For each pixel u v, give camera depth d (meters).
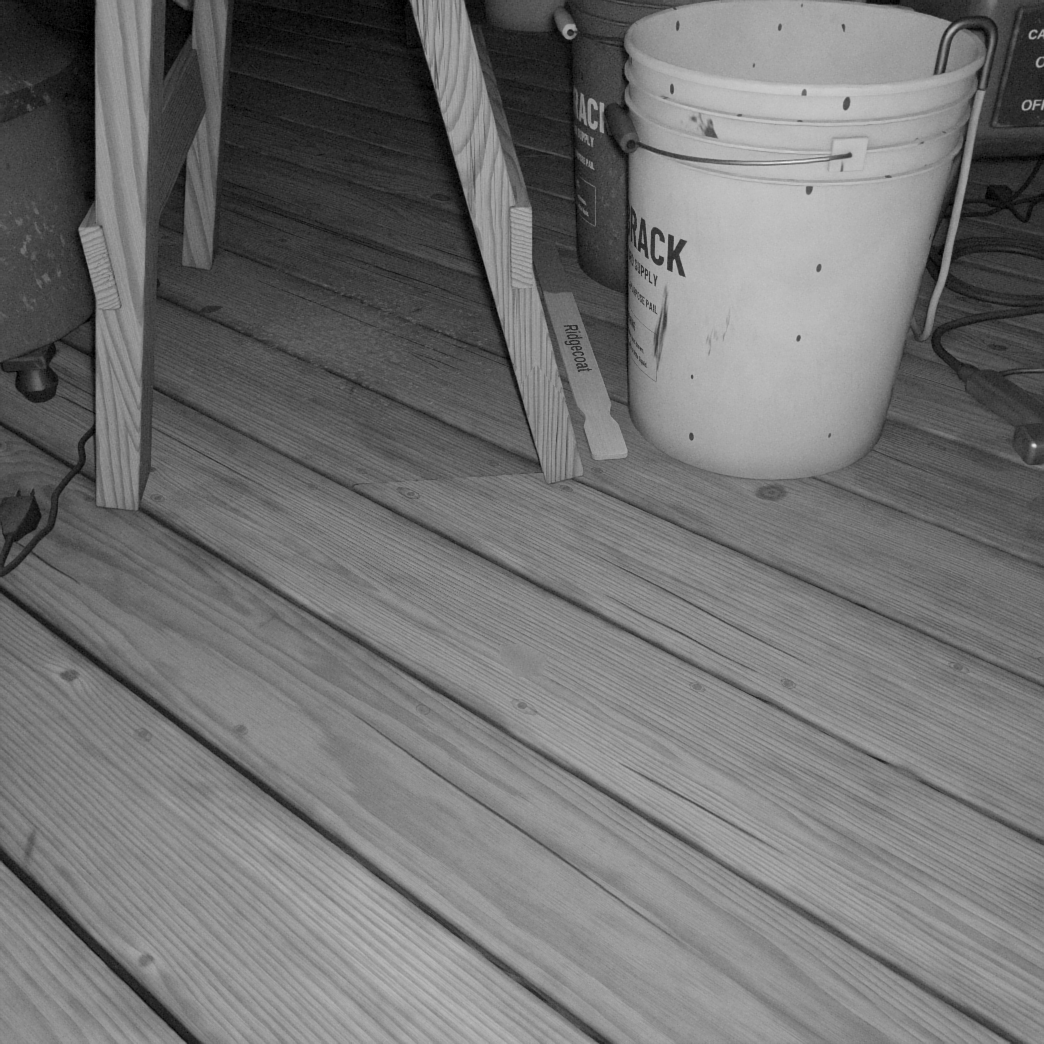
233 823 0.751
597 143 1.317
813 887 0.707
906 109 0.862
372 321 1.349
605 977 0.659
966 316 1.345
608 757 0.795
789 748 0.800
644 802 0.762
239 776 0.783
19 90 1.020
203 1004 0.647
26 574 0.966
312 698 0.844
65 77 1.080
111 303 0.909
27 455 1.117
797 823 0.747
